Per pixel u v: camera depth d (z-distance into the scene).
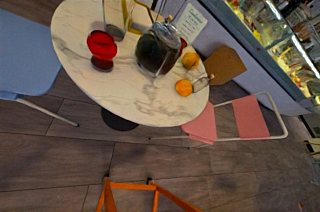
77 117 0.810
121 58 0.316
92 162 0.754
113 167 0.804
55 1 1.088
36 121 0.692
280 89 2.579
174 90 0.380
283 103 2.930
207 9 1.680
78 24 0.287
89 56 0.268
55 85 0.817
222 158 1.447
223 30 1.847
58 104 0.782
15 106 0.671
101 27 0.323
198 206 1.021
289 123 4.093
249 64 2.240
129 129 0.957
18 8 0.892
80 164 0.719
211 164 1.307
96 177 0.735
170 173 1.006
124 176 0.817
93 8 0.336
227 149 1.576
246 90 2.927
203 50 2.211
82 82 0.236
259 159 1.931
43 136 0.682
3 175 0.556
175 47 0.272
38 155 0.642
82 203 0.657
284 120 3.886
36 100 0.731
